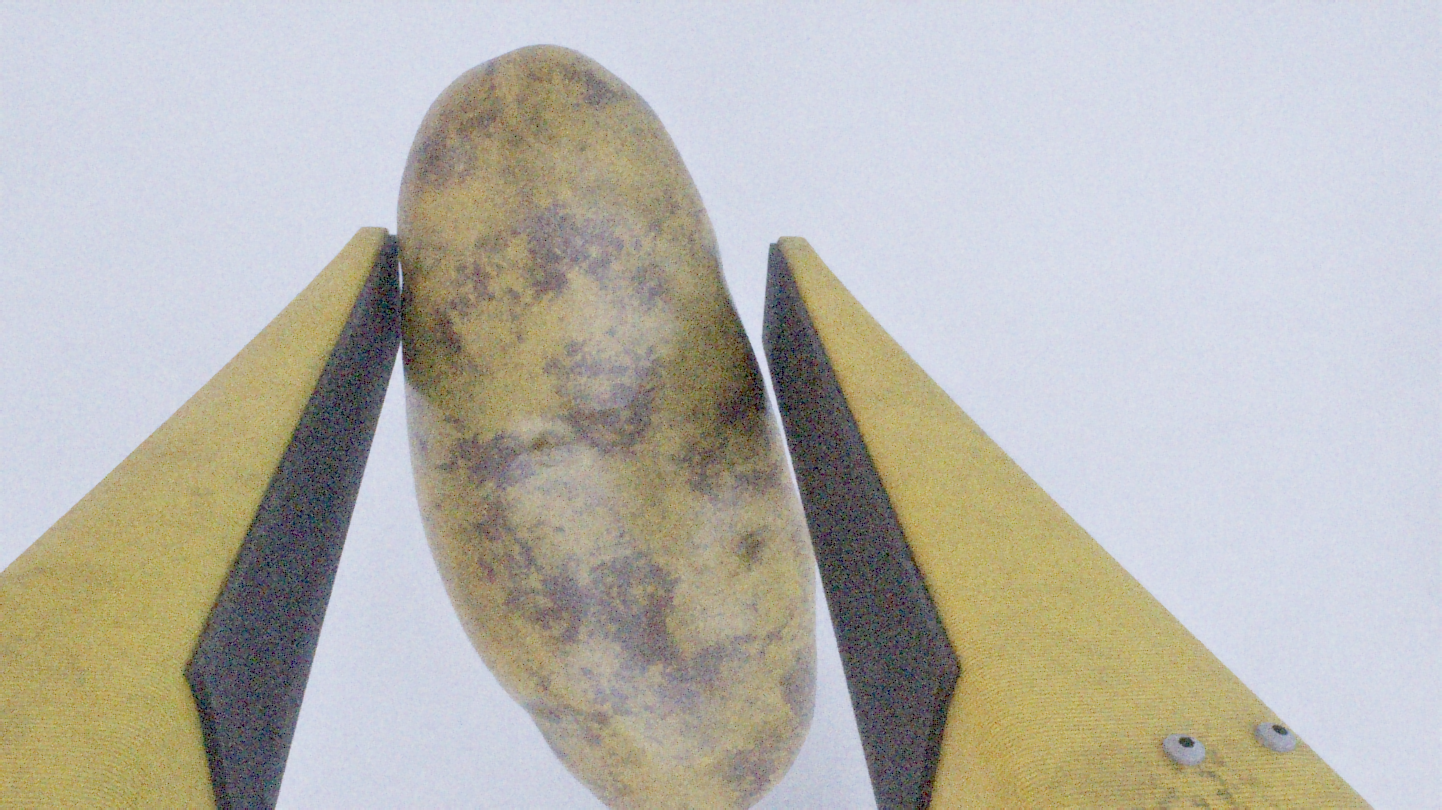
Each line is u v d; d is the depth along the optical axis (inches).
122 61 11.61
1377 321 12.18
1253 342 12.15
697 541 5.80
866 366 4.96
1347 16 11.96
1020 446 12.14
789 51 11.82
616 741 6.10
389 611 12.05
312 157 11.74
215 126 11.68
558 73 5.71
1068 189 11.99
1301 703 12.42
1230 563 12.29
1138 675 3.20
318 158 11.74
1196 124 11.99
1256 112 12.00
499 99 5.62
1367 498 12.30
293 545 4.04
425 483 5.96
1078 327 12.08
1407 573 12.37
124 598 3.24
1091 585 3.58
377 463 11.95
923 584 3.66
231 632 3.30
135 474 3.84
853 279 11.98
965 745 3.18
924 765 3.42
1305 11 11.95
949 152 11.93
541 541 5.76
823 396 4.94
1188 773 2.86
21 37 11.56
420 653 12.09
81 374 11.80
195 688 3.08
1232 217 12.06
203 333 11.81
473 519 5.83
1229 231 12.07
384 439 11.94
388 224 11.80
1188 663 3.26
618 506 5.70
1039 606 3.47
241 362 4.65
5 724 2.75
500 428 5.58
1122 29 11.90
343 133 11.73
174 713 2.96
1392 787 12.52
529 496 5.70
